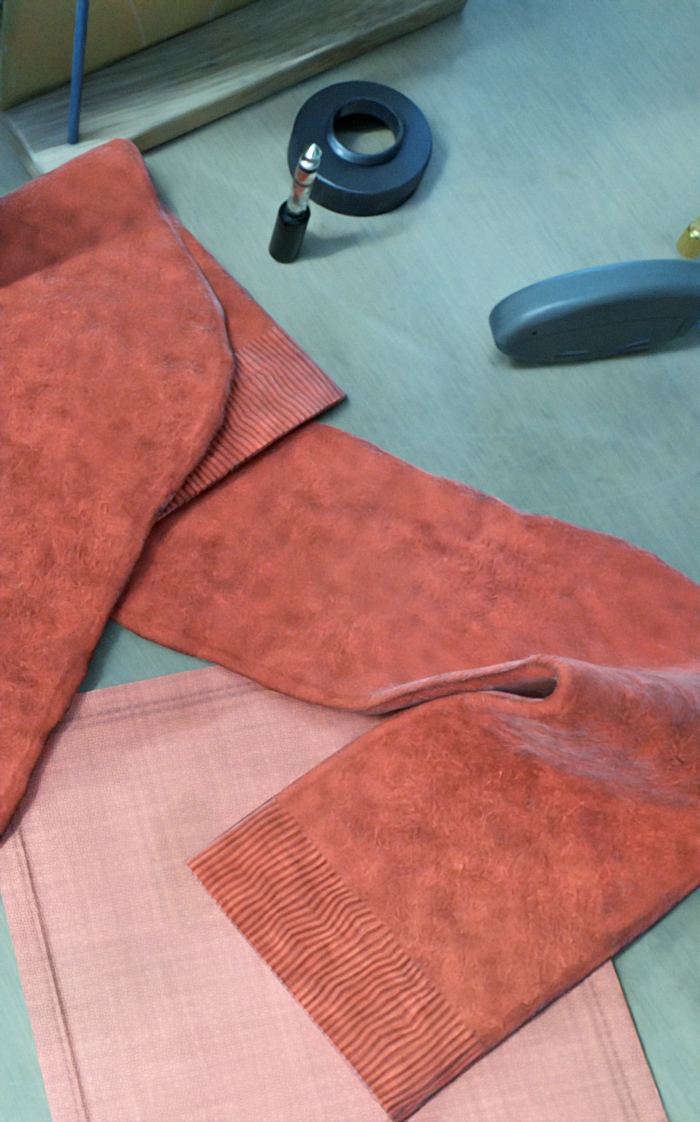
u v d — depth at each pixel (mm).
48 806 463
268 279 527
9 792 457
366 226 535
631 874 453
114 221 516
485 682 444
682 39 562
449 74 556
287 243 519
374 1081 431
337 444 500
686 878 454
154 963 448
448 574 485
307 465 497
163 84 539
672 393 514
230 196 538
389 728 462
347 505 493
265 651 474
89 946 449
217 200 538
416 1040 435
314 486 495
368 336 520
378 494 494
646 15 566
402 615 478
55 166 527
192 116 539
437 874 451
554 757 451
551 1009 444
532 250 532
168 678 477
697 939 454
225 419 496
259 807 460
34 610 477
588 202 539
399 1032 436
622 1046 441
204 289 511
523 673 437
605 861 454
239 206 537
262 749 470
